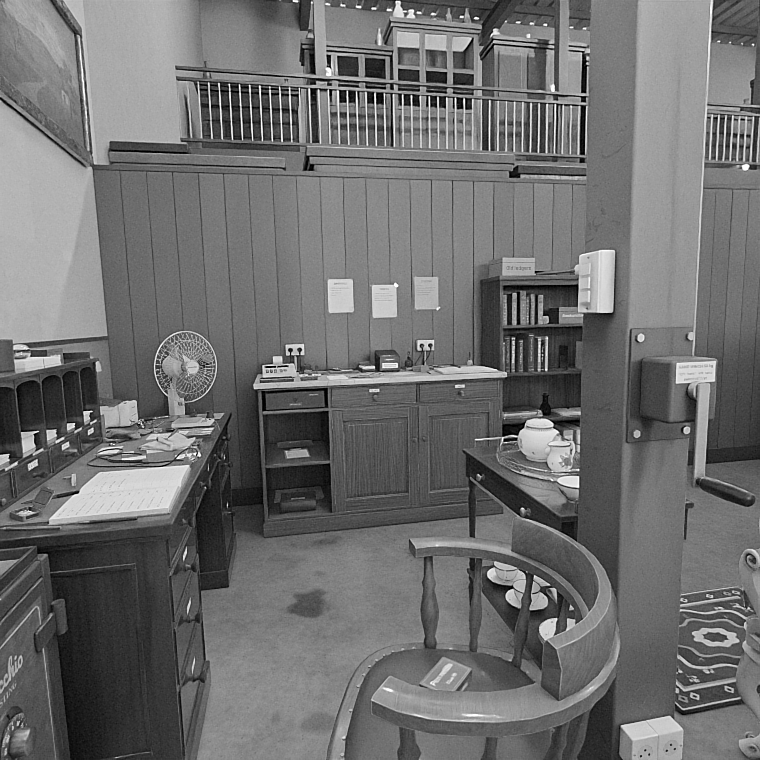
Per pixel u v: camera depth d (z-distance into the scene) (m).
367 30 9.873
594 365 1.067
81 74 2.835
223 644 1.975
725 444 4.181
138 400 3.256
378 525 3.059
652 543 1.027
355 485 3.019
